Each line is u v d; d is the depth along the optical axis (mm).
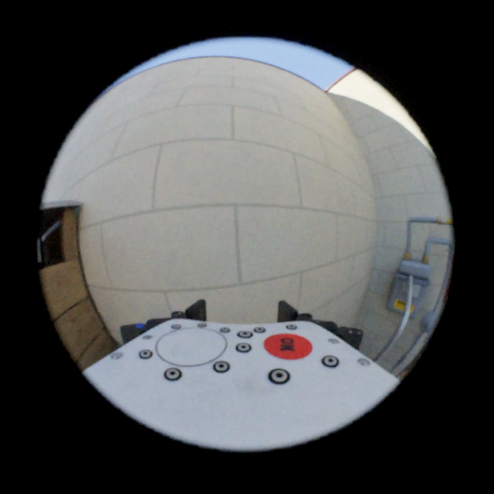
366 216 444
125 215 180
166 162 194
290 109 258
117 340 166
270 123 247
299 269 316
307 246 316
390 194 357
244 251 266
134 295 199
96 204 138
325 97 331
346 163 364
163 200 206
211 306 257
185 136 194
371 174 464
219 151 224
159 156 185
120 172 155
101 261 160
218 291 259
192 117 185
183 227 225
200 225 234
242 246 263
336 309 428
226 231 251
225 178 237
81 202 100
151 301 214
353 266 426
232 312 274
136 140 149
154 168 187
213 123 206
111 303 172
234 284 267
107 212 158
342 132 365
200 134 204
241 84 187
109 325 160
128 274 193
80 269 110
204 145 212
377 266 531
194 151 208
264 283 289
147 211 197
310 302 351
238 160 239
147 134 157
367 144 370
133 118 114
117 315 177
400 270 265
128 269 192
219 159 227
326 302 385
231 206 248
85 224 126
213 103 189
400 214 310
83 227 123
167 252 220
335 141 338
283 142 265
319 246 331
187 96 155
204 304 108
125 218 180
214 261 250
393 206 356
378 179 419
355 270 440
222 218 245
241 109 216
